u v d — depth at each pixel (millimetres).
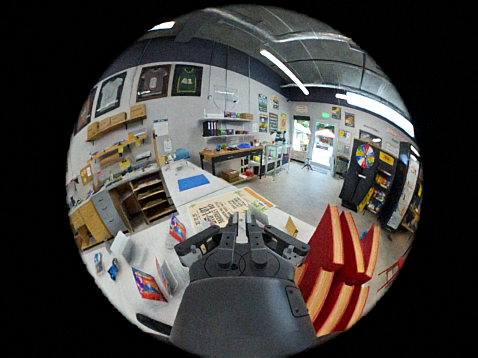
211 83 1698
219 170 2725
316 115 3572
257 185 2775
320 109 3316
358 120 2223
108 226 706
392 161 735
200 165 2313
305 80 2864
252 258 68
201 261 69
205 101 1823
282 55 1597
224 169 2826
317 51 857
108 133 671
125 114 747
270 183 2879
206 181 863
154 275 198
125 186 1211
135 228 1215
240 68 1907
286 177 3253
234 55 1574
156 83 952
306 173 3620
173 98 1359
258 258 67
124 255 168
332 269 110
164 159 1501
